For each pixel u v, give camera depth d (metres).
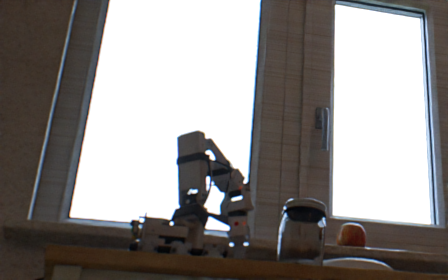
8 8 2.266
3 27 2.234
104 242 1.996
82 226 1.954
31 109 2.142
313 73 2.549
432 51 2.743
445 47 2.762
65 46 2.283
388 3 2.800
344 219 2.335
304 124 2.449
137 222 1.500
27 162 2.070
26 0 2.295
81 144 2.244
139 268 1.327
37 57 2.220
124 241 1.995
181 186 1.598
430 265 2.207
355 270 1.428
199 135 1.619
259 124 2.426
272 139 2.413
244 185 1.716
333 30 2.664
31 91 2.167
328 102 2.513
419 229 2.391
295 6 2.680
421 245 2.369
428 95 2.679
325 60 2.587
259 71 2.526
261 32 2.601
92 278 1.314
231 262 1.369
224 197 1.725
